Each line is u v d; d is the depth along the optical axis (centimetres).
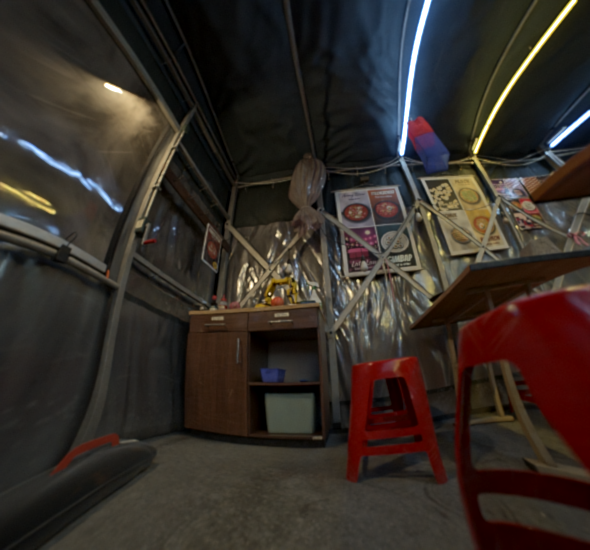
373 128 230.0
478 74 178.2
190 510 52.2
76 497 53.0
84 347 81.7
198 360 142.8
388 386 144.7
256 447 115.4
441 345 290.3
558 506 54.8
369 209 232.4
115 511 54.6
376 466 78.3
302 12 148.7
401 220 221.5
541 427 100.1
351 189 246.7
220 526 46.9
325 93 203.2
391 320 212.5
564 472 63.9
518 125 207.7
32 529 48.5
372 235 219.4
